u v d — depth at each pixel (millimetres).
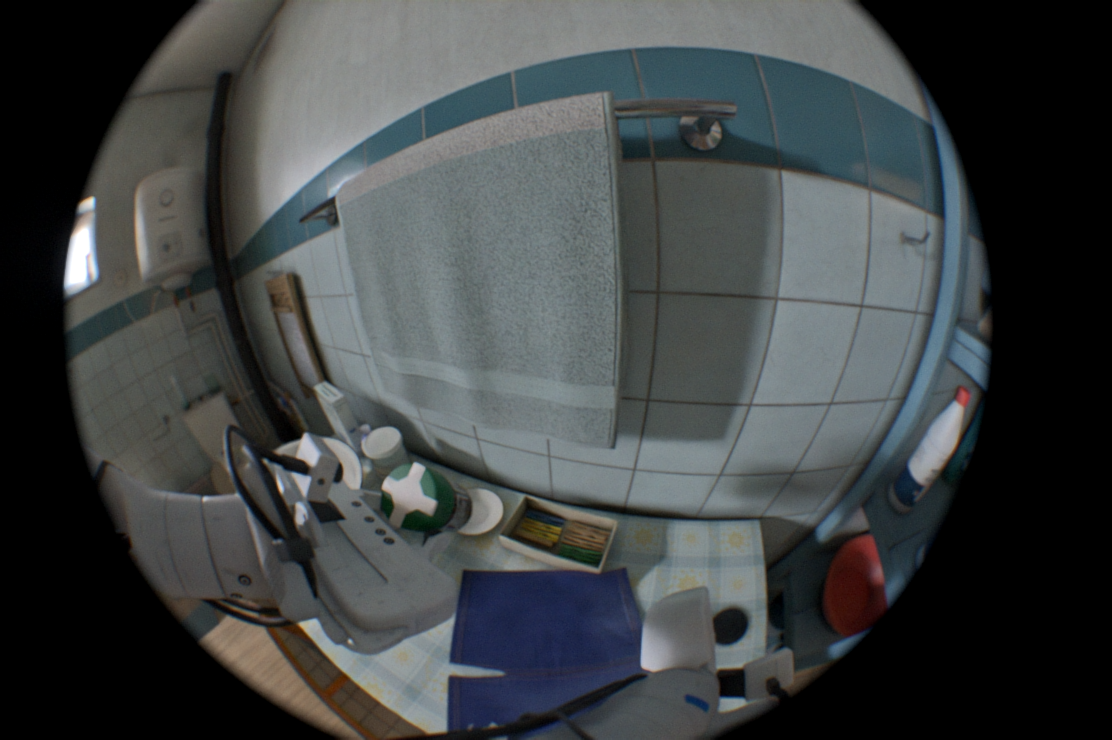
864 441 190
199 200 589
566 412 276
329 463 124
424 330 322
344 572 89
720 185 217
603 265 214
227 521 59
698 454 331
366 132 357
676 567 277
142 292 429
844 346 194
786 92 133
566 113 177
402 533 387
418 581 107
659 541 335
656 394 328
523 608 254
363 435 548
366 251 316
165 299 590
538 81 242
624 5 158
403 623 74
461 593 278
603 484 423
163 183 330
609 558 326
